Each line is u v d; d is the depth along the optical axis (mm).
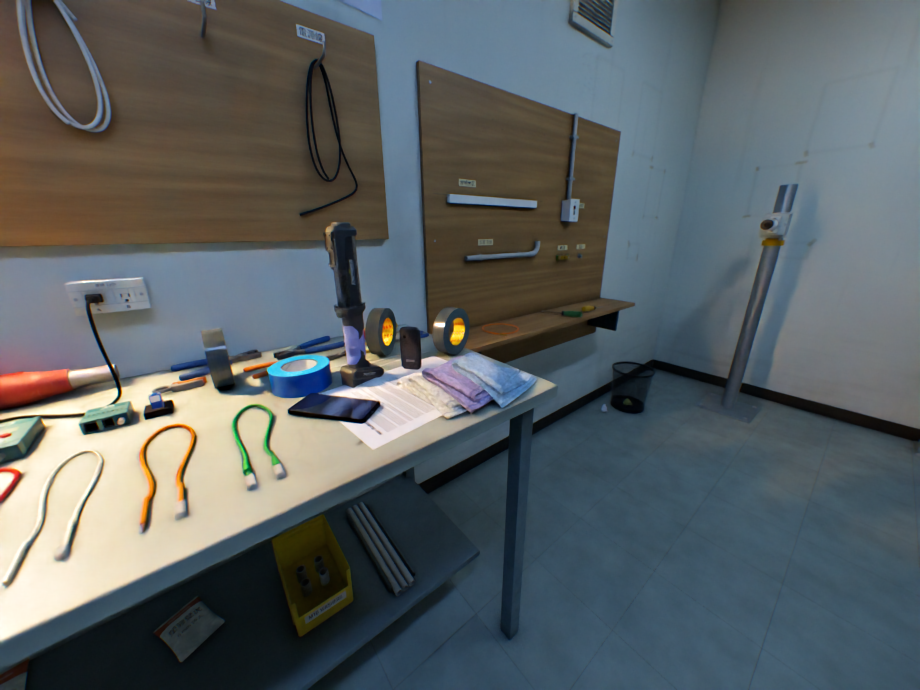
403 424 592
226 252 870
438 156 1161
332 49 889
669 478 1645
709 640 993
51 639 300
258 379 783
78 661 796
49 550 361
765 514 1431
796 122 2023
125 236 734
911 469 1690
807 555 1249
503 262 1485
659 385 2639
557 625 1035
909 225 1783
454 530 1137
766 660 946
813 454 1811
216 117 779
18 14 571
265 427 587
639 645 983
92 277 732
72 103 646
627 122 1853
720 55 2227
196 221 802
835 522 1389
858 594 1114
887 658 947
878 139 1804
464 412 630
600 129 1687
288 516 414
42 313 700
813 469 1697
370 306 1159
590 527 1377
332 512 1215
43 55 612
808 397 2229
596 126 1661
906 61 1691
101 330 761
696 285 2601
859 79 1813
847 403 2094
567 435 2002
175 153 751
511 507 855
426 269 1247
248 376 800
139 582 331
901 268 1831
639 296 2489
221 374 691
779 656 954
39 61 605
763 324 2334
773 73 2056
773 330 2299
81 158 669
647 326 2720
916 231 1769
